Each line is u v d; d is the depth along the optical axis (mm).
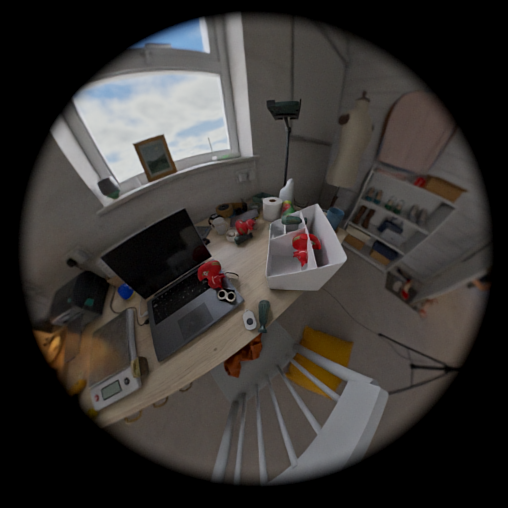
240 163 604
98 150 223
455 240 390
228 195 694
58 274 201
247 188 751
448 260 474
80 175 173
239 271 389
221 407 420
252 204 719
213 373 338
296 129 627
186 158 521
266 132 555
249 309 297
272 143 630
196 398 448
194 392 476
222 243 496
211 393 483
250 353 384
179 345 215
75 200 191
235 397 273
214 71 275
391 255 886
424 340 418
